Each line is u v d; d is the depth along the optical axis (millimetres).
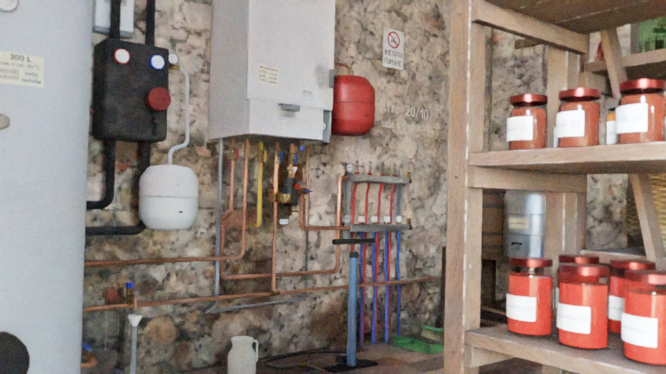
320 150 3107
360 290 3158
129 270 2500
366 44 3297
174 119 2619
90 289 2406
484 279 3918
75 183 1840
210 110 2689
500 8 1191
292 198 2787
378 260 3351
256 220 2867
